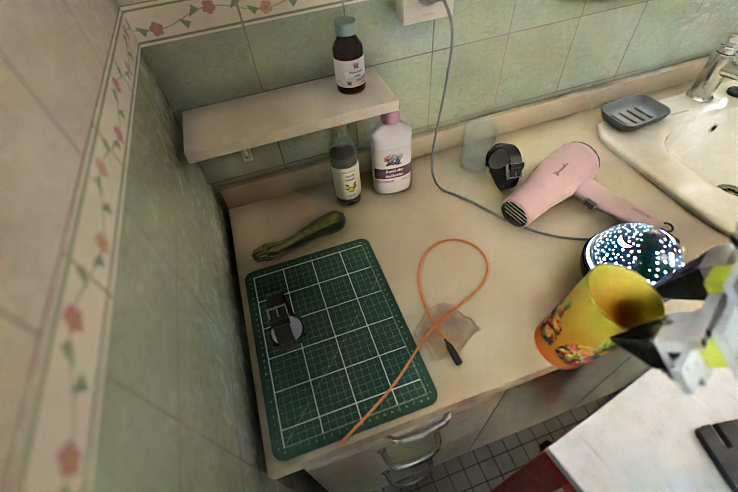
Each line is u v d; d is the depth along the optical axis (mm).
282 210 743
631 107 837
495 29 675
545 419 1139
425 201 730
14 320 173
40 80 254
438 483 1148
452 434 842
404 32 627
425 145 797
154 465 249
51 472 167
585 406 1253
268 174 739
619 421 445
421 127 780
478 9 639
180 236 446
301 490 686
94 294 240
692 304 555
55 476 169
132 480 222
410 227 691
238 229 720
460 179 761
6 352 164
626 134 790
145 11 498
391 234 683
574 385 887
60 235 225
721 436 425
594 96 852
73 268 227
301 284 626
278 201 760
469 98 766
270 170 738
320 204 746
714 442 416
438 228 684
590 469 417
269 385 523
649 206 680
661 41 819
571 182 647
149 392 270
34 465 160
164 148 491
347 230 697
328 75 638
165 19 511
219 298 533
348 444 473
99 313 239
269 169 735
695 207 655
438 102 749
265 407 505
